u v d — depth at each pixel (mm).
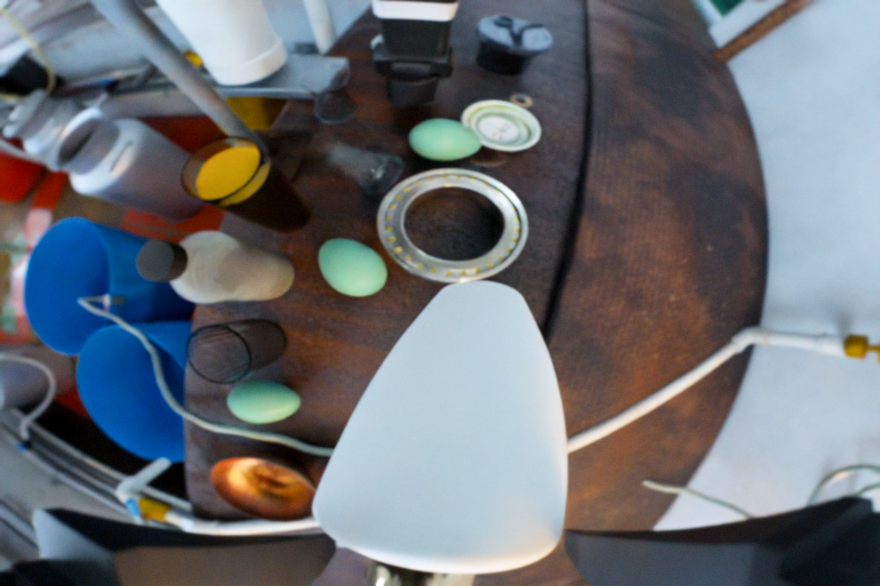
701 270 343
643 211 336
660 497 343
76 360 981
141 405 722
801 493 158
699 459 347
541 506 59
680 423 342
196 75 151
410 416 78
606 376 332
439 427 73
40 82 426
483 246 341
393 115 335
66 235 641
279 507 304
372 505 59
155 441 626
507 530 52
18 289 942
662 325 337
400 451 70
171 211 913
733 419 351
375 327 333
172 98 855
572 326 329
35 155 545
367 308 333
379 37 310
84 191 571
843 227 219
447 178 301
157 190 758
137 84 202
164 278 154
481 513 55
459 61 341
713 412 347
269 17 450
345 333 331
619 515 338
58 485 510
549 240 346
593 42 339
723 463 320
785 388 279
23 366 690
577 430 330
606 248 332
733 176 352
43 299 625
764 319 361
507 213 305
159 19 370
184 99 874
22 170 803
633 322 334
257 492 313
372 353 333
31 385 698
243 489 307
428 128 281
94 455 759
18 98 387
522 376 88
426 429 73
